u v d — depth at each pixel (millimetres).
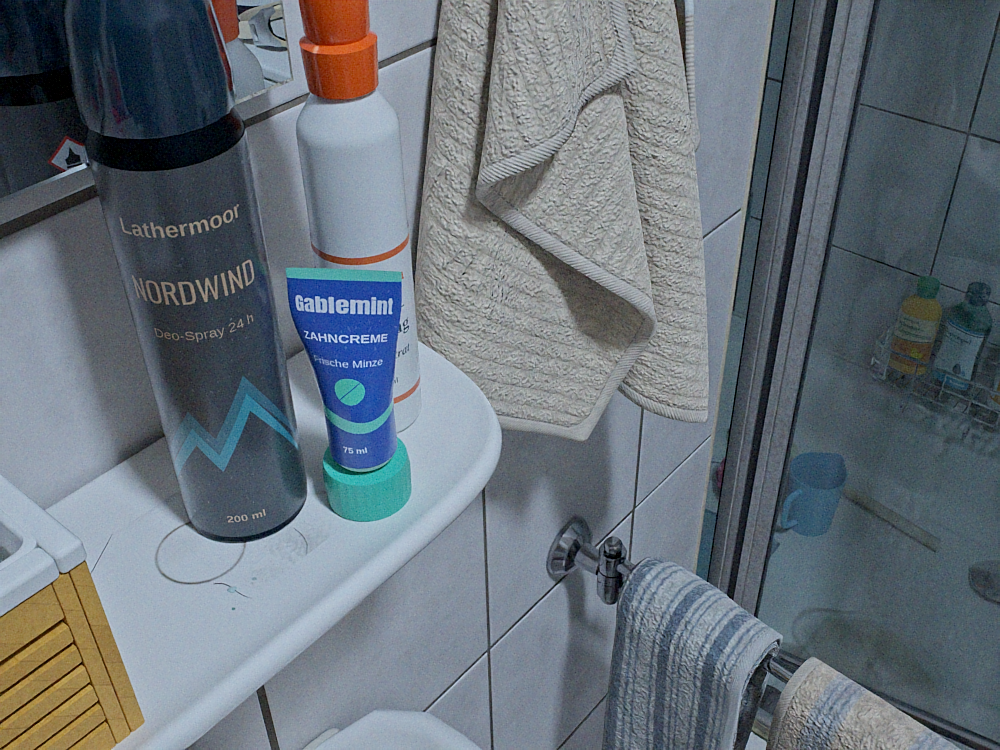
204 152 352
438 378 536
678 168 596
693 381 674
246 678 396
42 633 336
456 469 485
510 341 603
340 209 430
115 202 359
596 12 523
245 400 412
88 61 330
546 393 648
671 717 850
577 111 534
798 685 755
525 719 986
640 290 605
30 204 408
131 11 322
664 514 1055
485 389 602
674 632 805
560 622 960
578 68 520
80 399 461
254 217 383
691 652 795
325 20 391
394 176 432
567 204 572
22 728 340
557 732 1062
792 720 757
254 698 645
